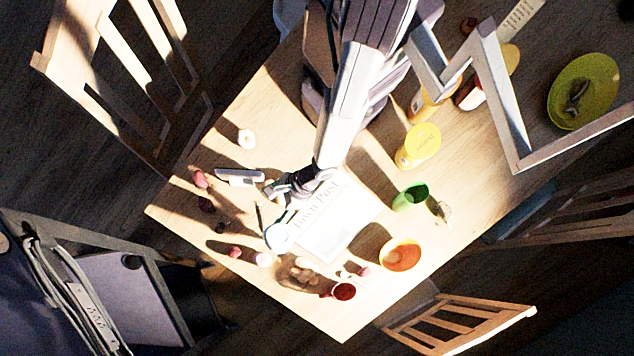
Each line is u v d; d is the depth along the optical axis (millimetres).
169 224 657
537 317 1680
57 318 454
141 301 813
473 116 606
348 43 215
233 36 1015
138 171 1182
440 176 656
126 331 853
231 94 1089
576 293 1625
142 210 1250
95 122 1096
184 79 660
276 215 667
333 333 828
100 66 1023
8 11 943
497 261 1495
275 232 537
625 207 1415
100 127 1104
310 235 687
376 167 637
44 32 972
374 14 191
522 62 570
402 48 411
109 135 1118
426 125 549
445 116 602
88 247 1303
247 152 604
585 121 614
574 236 761
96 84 523
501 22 479
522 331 1719
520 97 597
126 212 1249
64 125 1093
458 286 1545
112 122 586
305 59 498
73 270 458
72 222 1250
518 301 1619
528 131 627
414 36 391
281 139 598
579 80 588
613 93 591
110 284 783
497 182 671
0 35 968
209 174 617
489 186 674
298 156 615
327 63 460
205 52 1028
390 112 591
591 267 1555
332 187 642
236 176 571
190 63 638
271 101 567
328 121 297
